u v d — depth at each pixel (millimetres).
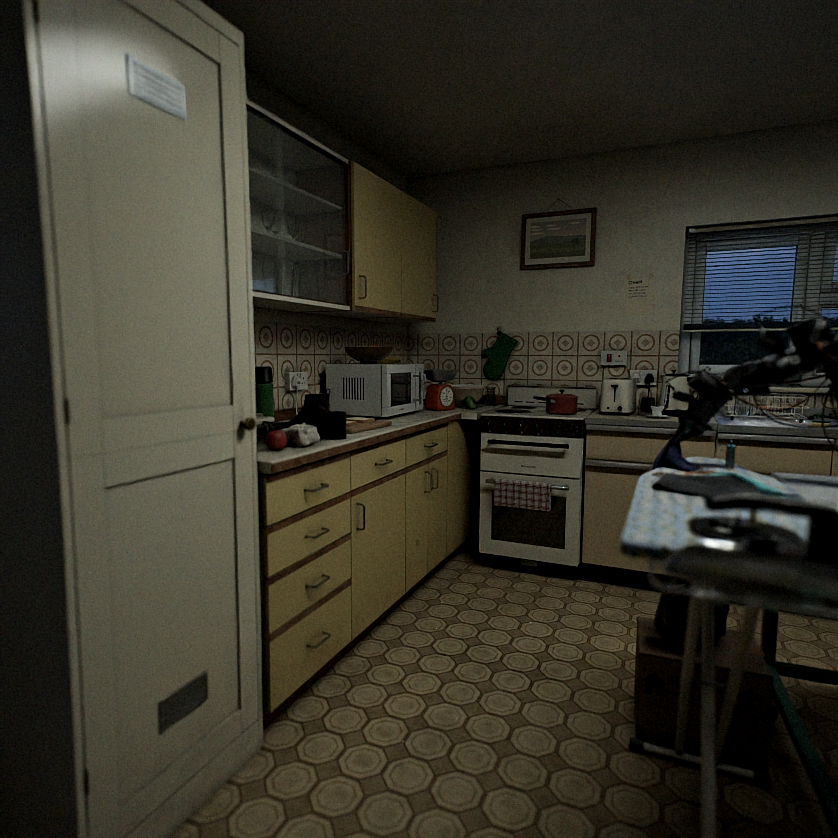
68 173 1166
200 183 1490
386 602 2547
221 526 1617
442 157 3483
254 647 1763
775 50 2295
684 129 3066
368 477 2337
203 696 1583
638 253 3365
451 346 3867
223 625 1645
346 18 2067
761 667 1743
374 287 2852
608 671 2266
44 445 1186
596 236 3446
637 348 3411
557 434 3056
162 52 1370
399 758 1775
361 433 2350
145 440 1361
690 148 3212
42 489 1202
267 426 1986
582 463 3057
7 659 1304
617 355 3431
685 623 1782
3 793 1356
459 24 2100
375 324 3555
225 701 1670
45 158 1125
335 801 1608
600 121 2955
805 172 3021
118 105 1270
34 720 1286
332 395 2949
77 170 1183
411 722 1946
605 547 3034
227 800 1614
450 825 1529
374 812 1571
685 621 1782
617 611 2793
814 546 853
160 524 1423
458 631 2579
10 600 1280
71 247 1177
